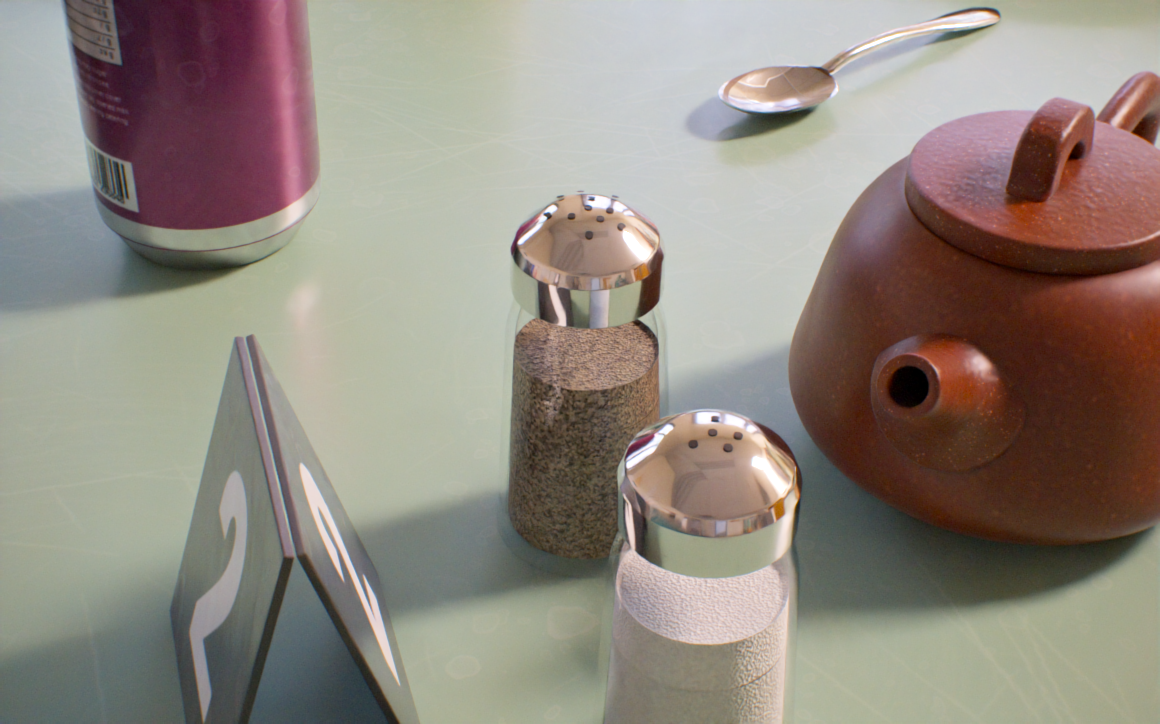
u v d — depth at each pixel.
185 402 0.472
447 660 0.398
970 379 0.392
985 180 0.415
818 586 0.419
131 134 0.491
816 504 0.443
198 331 0.499
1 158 0.575
